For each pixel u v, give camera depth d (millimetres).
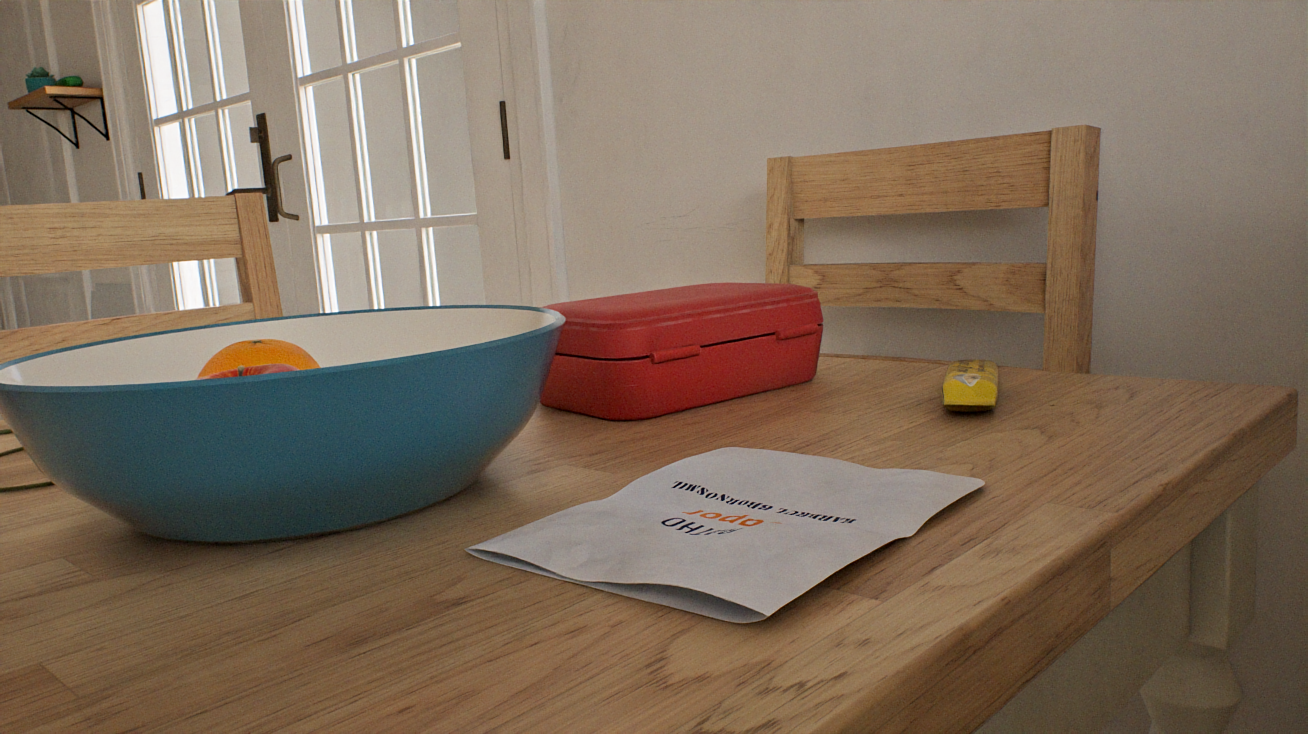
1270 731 1068
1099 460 514
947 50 1197
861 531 409
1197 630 639
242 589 415
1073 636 397
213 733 297
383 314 683
